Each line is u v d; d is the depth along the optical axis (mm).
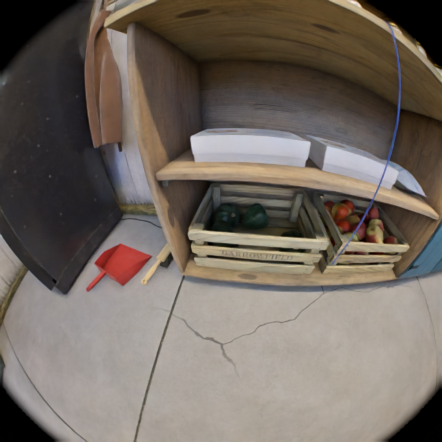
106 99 425
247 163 322
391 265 408
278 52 253
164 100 271
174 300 557
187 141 450
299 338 413
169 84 265
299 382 288
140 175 887
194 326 478
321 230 432
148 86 202
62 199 483
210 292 584
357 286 521
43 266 376
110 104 453
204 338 444
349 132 449
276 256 459
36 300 416
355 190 246
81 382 212
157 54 174
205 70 402
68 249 536
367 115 360
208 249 486
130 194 1001
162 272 657
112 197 844
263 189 660
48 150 337
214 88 457
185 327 474
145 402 237
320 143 294
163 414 212
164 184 342
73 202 554
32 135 222
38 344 234
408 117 208
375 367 217
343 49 112
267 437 138
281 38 165
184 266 535
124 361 344
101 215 767
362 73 179
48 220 412
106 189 781
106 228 818
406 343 206
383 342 281
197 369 357
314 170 302
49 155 352
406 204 215
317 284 470
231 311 520
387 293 442
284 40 171
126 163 837
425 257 265
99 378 259
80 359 291
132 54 123
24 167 237
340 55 147
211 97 485
